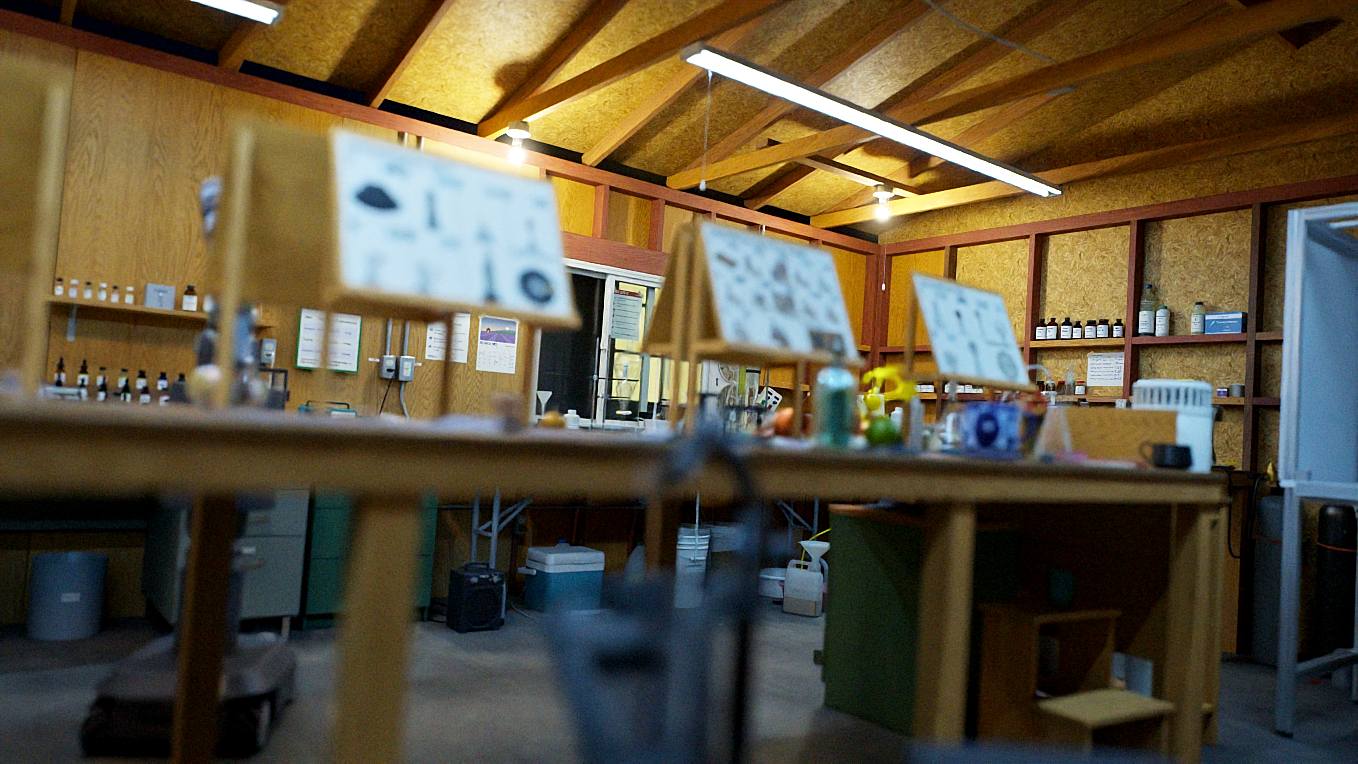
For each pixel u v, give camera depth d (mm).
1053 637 3016
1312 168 4509
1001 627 2604
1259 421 4604
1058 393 5460
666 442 1401
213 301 2058
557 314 1722
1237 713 3372
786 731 2820
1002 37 4463
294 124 4083
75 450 947
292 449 1077
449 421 1620
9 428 913
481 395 4642
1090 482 2186
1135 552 2830
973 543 2831
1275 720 3313
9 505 3428
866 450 1892
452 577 3885
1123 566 2855
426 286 1587
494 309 1639
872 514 3018
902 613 2897
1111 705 2506
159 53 3759
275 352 4040
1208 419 2908
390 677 1166
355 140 1612
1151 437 2819
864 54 4346
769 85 3611
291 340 4081
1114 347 5216
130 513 3667
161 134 3765
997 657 2607
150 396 3682
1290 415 3165
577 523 5021
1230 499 3001
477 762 2398
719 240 2109
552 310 1736
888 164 5618
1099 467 2192
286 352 4068
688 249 2159
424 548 3938
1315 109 4519
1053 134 5473
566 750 2529
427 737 2558
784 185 5593
